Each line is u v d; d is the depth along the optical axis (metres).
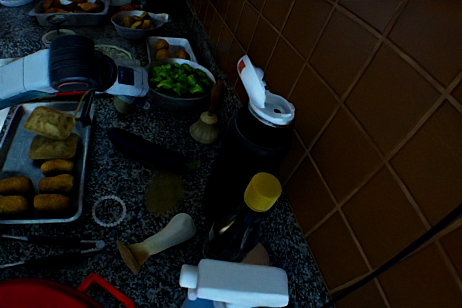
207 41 0.814
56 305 0.201
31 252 0.333
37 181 0.414
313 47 0.373
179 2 1.218
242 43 0.600
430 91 0.215
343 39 0.316
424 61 0.216
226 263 0.165
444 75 0.199
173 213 0.477
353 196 0.322
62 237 0.351
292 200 0.452
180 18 1.124
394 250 0.261
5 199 0.336
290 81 0.437
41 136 0.452
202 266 0.159
